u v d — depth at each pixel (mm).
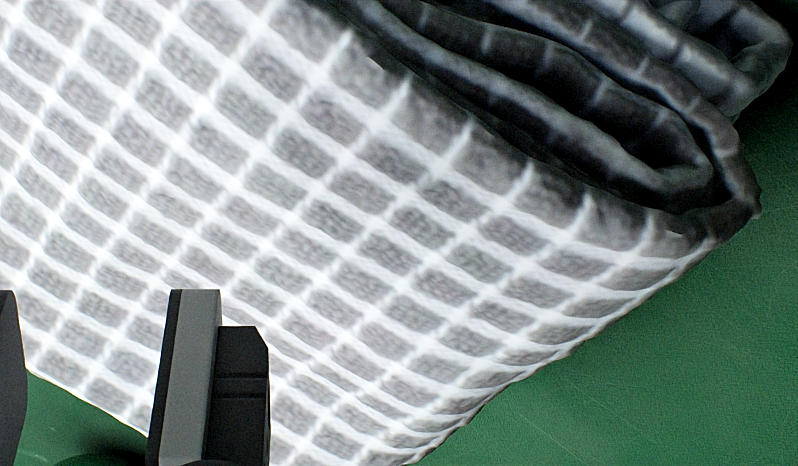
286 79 219
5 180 280
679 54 243
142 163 251
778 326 335
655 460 398
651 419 383
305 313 268
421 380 272
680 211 233
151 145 245
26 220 283
